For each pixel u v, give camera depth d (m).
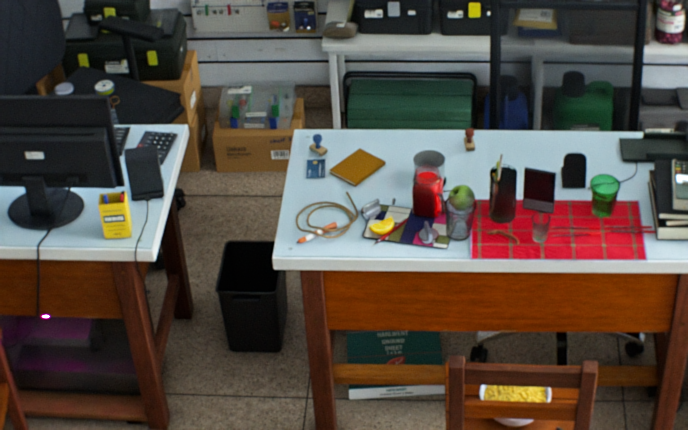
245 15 5.097
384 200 3.725
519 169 3.802
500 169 3.523
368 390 4.141
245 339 4.307
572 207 3.650
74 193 3.791
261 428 4.093
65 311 3.815
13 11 4.366
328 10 4.990
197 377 4.273
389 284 3.615
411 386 4.136
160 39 4.763
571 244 3.532
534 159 3.834
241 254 4.380
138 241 3.623
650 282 3.544
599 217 3.611
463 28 4.783
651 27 4.808
